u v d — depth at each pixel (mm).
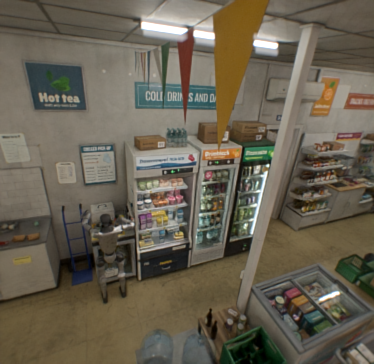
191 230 3321
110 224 3021
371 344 1835
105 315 2762
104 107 2742
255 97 3491
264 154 3129
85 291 3044
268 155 3165
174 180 3046
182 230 3543
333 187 4672
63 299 2918
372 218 5294
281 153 1592
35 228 2829
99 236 2458
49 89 2451
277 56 2858
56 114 2582
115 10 1298
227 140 2999
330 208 4765
